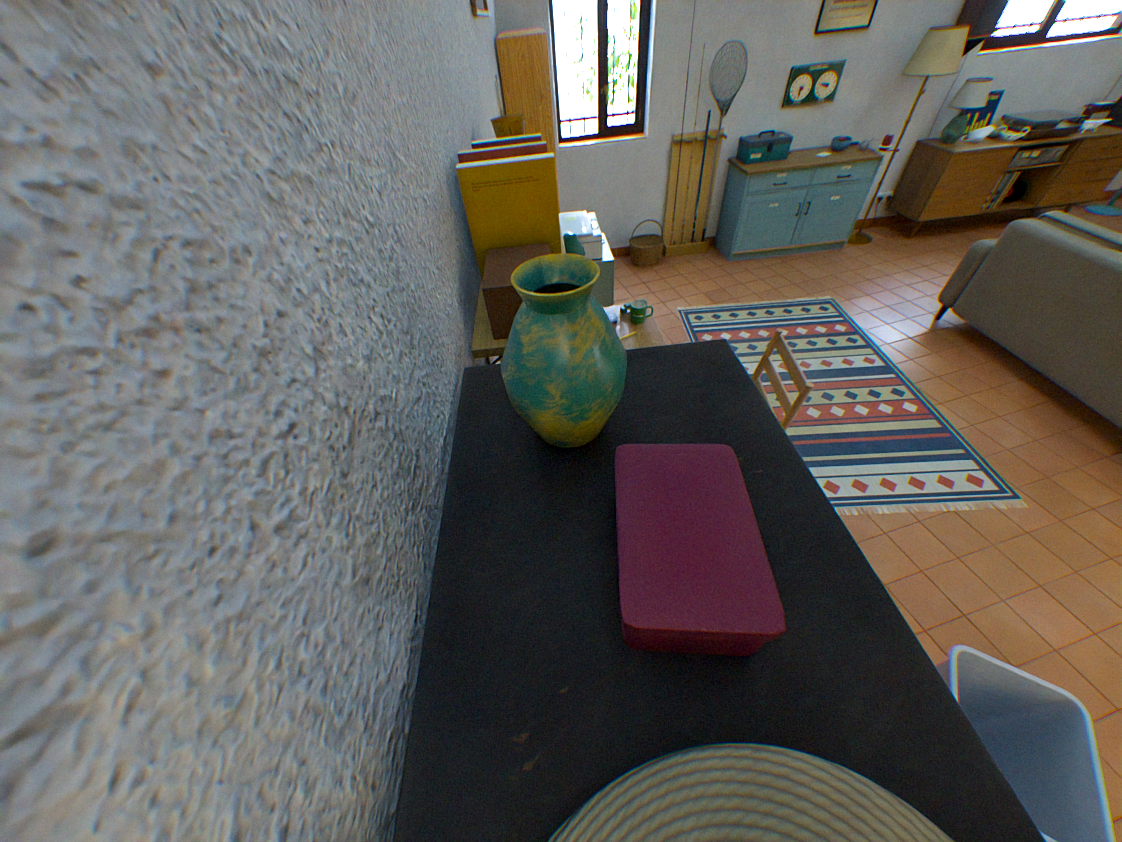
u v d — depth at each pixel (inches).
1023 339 98.37
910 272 142.71
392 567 14.11
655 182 153.22
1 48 5.05
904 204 156.45
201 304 7.54
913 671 12.73
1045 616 65.89
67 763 4.93
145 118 6.84
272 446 8.96
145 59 6.95
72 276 5.54
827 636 13.61
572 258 16.56
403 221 19.12
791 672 12.99
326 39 13.51
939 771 11.11
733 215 150.58
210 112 8.25
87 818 5.06
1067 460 85.44
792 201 144.16
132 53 6.73
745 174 138.75
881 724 11.91
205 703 6.77
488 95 68.19
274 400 9.18
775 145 137.33
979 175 141.98
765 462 18.74
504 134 44.59
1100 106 139.12
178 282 7.12
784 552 15.73
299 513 9.61
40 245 5.22
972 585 70.10
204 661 6.83
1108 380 83.92
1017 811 10.47
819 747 11.67
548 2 117.83
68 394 5.34
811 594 14.57
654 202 158.26
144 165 6.73
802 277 146.71
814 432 96.42
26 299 5.02
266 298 9.29
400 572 14.69
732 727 12.16
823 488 85.72
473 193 29.97
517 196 30.31
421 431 18.46
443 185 28.12
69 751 4.96
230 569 7.54
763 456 18.99
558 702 12.98
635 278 157.20
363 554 12.29
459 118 37.49
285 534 9.07
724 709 12.48
